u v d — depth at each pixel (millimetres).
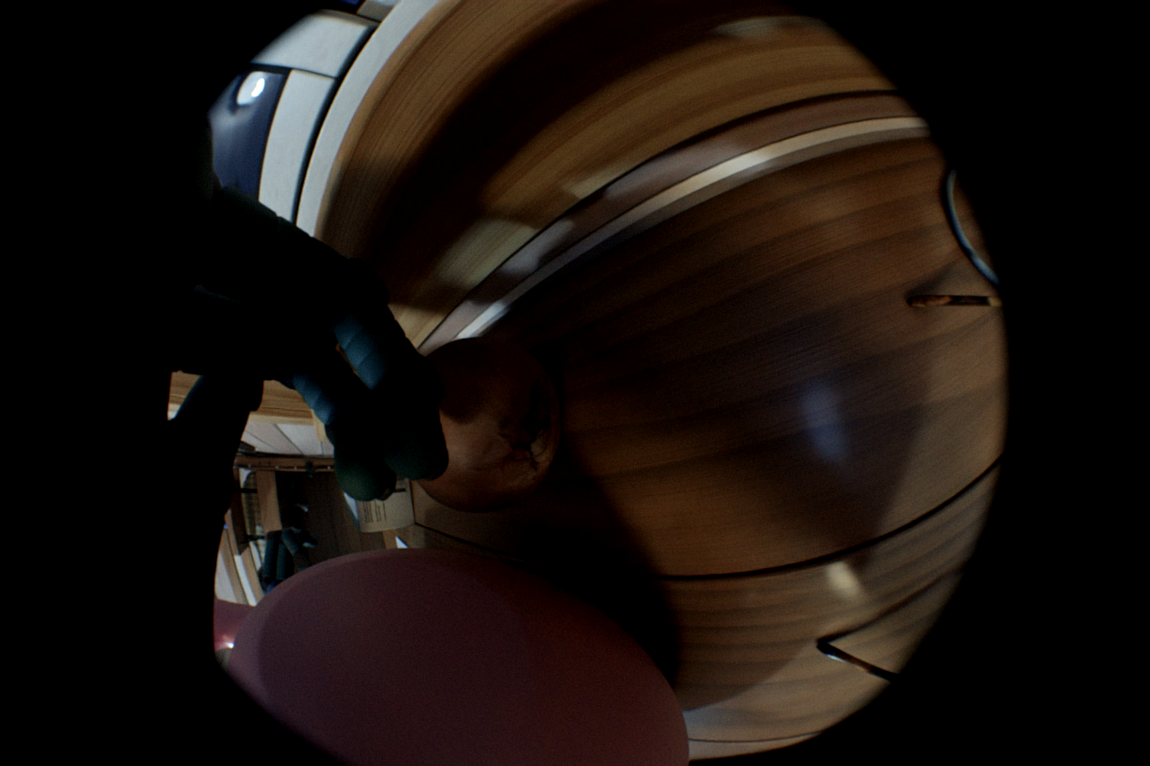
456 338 228
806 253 62
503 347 92
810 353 63
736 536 71
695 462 87
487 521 161
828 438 56
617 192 105
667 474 93
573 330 129
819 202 54
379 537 1738
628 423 106
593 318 122
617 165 78
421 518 241
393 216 78
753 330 77
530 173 78
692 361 91
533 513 135
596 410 116
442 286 131
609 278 118
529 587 78
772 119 51
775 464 68
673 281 98
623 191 105
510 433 77
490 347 89
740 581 66
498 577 78
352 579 53
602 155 73
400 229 86
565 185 86
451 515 194
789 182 62
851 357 52
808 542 53
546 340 140
